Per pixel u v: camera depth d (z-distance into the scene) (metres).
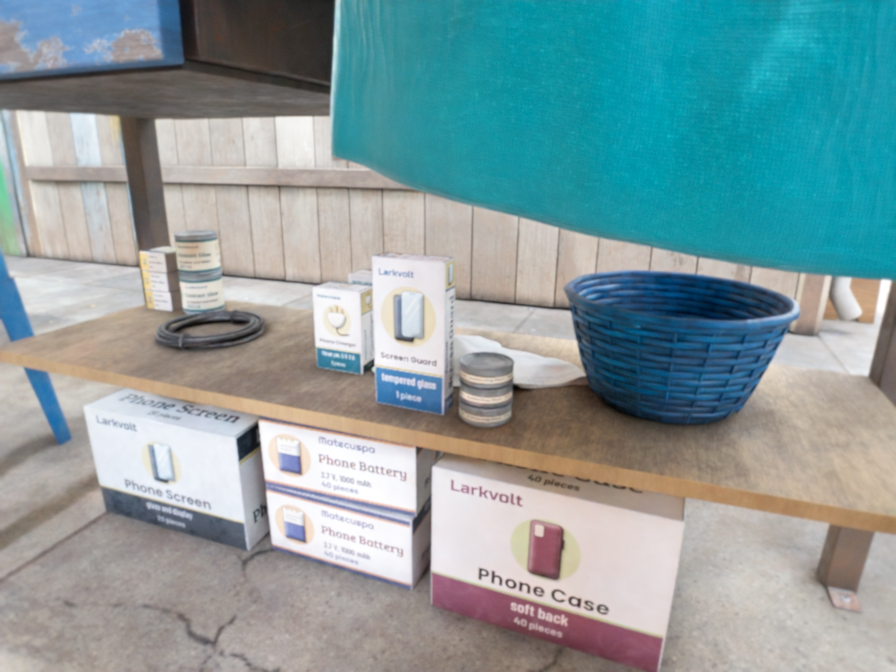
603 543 0.656
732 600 0.796
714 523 0.967
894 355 0.704
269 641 0.722
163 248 1.045
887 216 0.203
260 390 0.691
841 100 0.193
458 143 0.245
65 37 0.377
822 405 0.665
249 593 0.801
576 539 0.668
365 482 0.787
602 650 0.698
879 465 0.533
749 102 0.200
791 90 0.195
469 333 0.919
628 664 0.689
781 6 0.194
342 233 2.540
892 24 0.182
